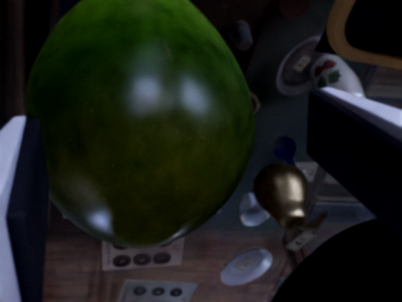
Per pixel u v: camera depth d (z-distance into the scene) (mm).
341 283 200
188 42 111
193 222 115
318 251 228
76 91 105
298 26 803
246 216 1033
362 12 161
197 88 107
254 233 1125
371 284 193
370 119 76
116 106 103
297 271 227
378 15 161
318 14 795
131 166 103
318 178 1072
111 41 109
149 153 103
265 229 1111
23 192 59
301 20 797
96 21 115
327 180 1625
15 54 691
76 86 106
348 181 80
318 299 203
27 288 57
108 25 112
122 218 108
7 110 825
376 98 1440
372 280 194
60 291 1778
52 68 111
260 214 1032
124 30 110
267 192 565
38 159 73
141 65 105
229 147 112
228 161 113
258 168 989
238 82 120
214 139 109
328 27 166
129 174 103
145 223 110
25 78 793
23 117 82
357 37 166
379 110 77
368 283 194
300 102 902
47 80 110
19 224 54
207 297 1945
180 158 105
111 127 102
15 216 54
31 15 716
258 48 817
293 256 1089
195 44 112
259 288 1963
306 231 529
